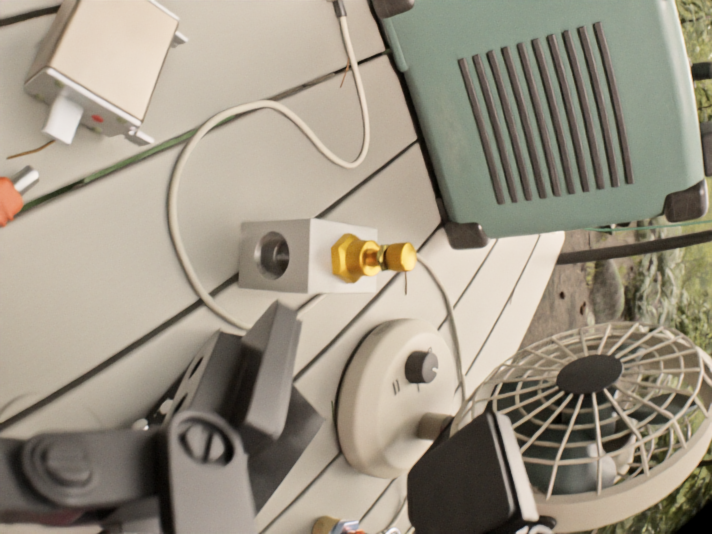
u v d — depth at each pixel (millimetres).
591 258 624
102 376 173
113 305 186
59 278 171
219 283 231
